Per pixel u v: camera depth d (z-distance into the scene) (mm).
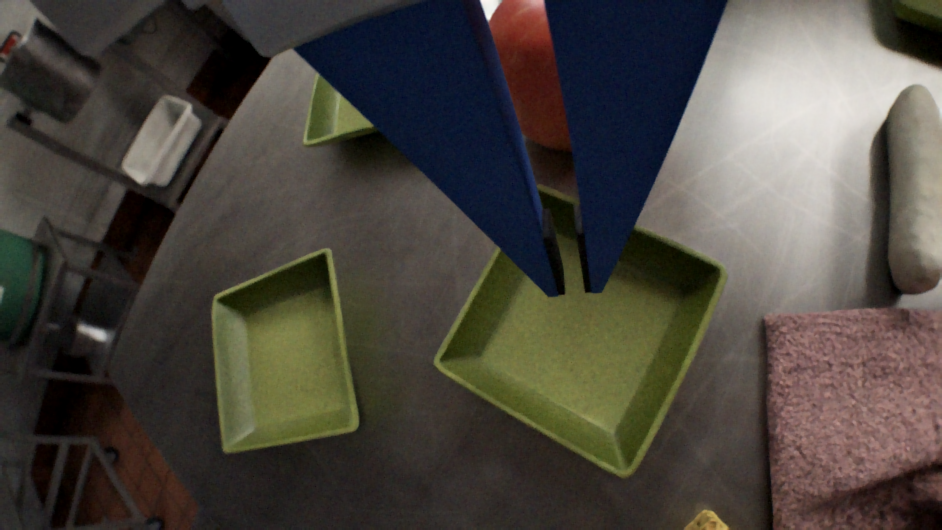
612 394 151
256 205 246
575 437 141
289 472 188
